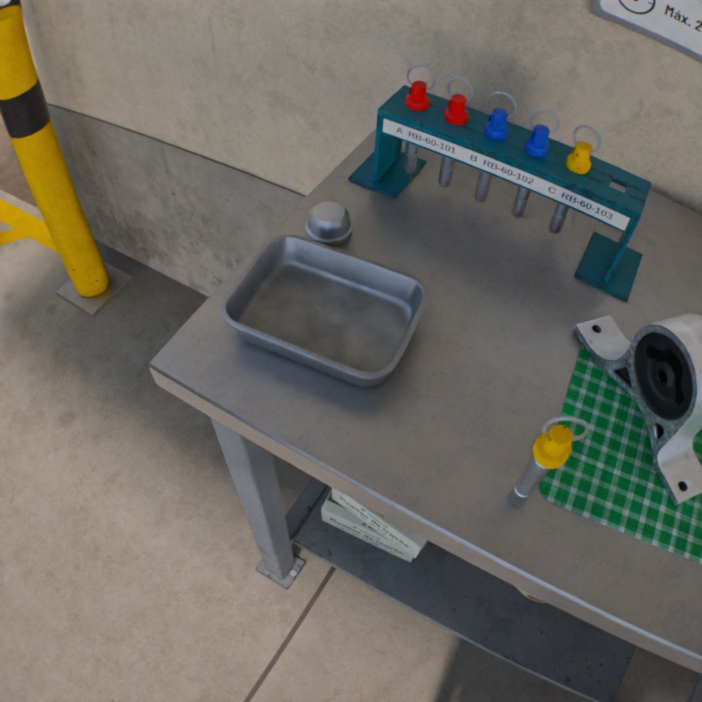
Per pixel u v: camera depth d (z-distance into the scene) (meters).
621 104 0.734
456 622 1.124
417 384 0.593
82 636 1.229
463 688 1.198
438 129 0.645
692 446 0.556
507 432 0.565
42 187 1.395
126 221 1.713
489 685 1.200
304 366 0.602
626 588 0.479
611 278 0.676
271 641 1.251
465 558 0.529
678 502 0.513
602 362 0.593
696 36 0.583
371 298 0.647
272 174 1.237
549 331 0.634
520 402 0.584
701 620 0.457
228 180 1.319
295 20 0.909
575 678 1.054
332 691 1.193
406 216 0.726
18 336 1.692
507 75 0.800
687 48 0.605
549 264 0.689
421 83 0.647
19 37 1.065
